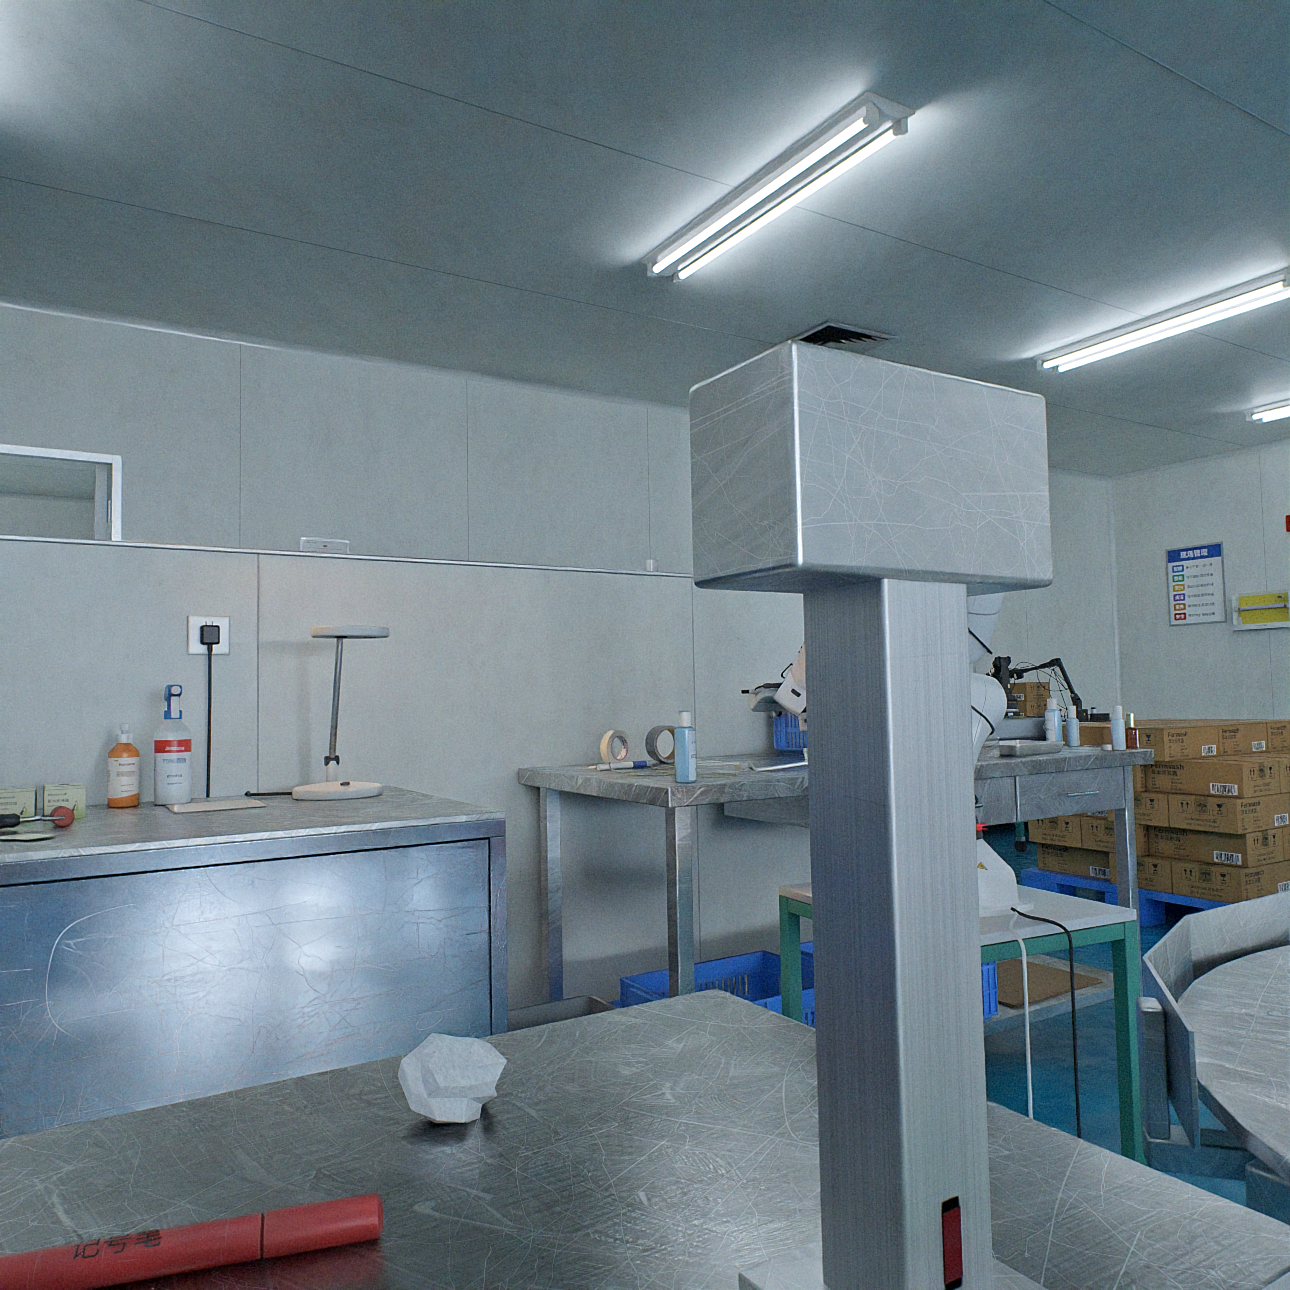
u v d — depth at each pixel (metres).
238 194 3.430
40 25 2.559
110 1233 0.383
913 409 0.317
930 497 0.319
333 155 3.196
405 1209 0.397
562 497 5.616
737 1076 0.528
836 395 0.300
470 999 1.643
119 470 4.444
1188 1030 0.499
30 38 2.608
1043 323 4.797
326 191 3.421
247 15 2.537
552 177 3.359
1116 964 1.577
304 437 4.881
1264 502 7.298
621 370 5.367
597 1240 0.371
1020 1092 2.379
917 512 0.315
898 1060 0.305
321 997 1.519
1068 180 3.446
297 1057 1.495
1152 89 2.929
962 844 0.324
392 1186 0.416
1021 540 0.341
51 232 3.677
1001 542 0.336
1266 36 2.699
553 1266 0.355
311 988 1.512
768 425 0.299
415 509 5.158
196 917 1.434
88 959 1.361
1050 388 5.844
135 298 4.289
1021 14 2.592
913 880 0.311
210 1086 1.431
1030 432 0.347
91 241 3.755
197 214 3.564
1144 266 4.167
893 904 0.307
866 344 5.014
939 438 0.322
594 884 2.551
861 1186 0.317
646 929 2.624
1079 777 2.580
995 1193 0.400
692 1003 0.654
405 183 3.379
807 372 0.294
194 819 1.666
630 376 5.471
